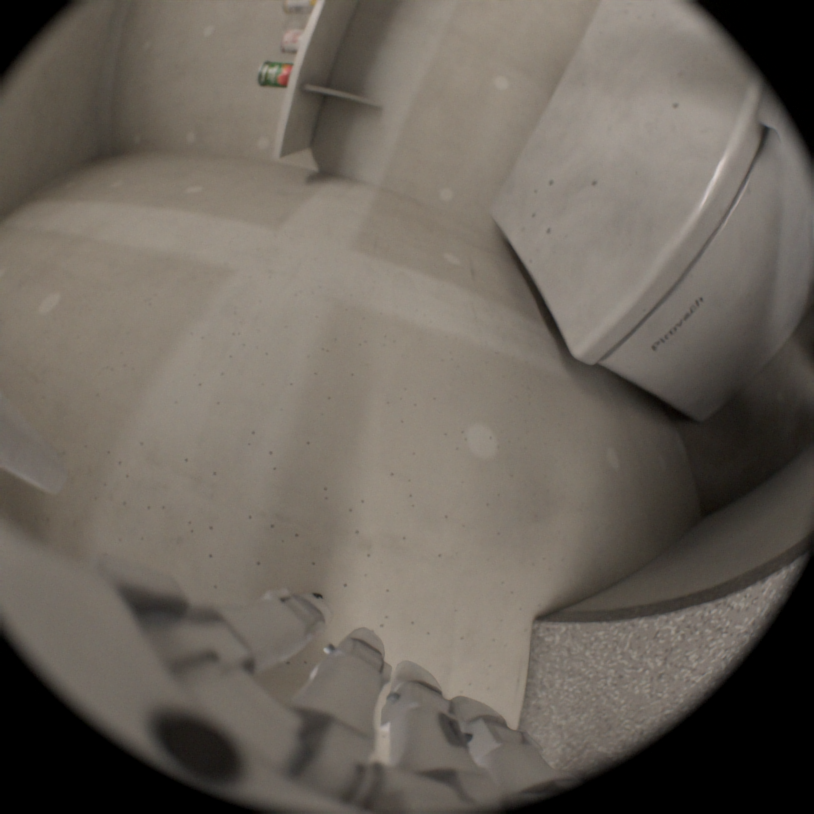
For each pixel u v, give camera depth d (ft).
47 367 0.457
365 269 1.353
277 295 1.041
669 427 1.688
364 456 0.755
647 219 0.628
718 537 0.347
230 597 0.397
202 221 1.218
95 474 0.408
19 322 0.430
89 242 0.836
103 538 0.325
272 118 1.869
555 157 1.245
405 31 1.183
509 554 0.662
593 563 0.677
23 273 0.519
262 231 1.306
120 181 1.308
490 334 1.360
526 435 1.003
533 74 1.294
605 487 0.953
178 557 0.405
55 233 0.753
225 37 1.048
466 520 0.711
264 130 1.961
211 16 0.773
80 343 0.576
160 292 0.845
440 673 0.372
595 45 0.593
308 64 1.117
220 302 0.922
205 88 1.474
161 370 0.678
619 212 0.775
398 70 1.509
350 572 0.535
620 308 0.775
